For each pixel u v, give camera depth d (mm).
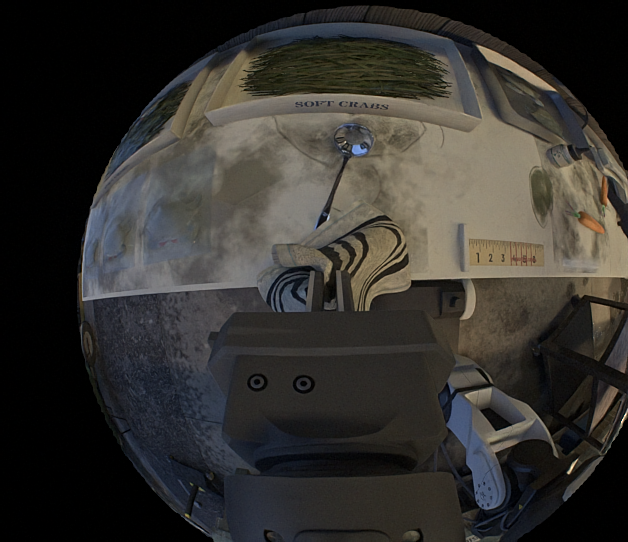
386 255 291
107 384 1022
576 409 1654
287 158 328
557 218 400
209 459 1222
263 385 91
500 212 380
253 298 1170
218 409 1200
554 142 367
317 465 67
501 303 1347
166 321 1108
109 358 1028
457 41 329
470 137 359
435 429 82
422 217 363
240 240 333
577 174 402
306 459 71
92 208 233
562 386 1294
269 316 118
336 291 174
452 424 574
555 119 378
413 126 345
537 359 1443
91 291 275
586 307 1252
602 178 405
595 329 1552
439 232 369
